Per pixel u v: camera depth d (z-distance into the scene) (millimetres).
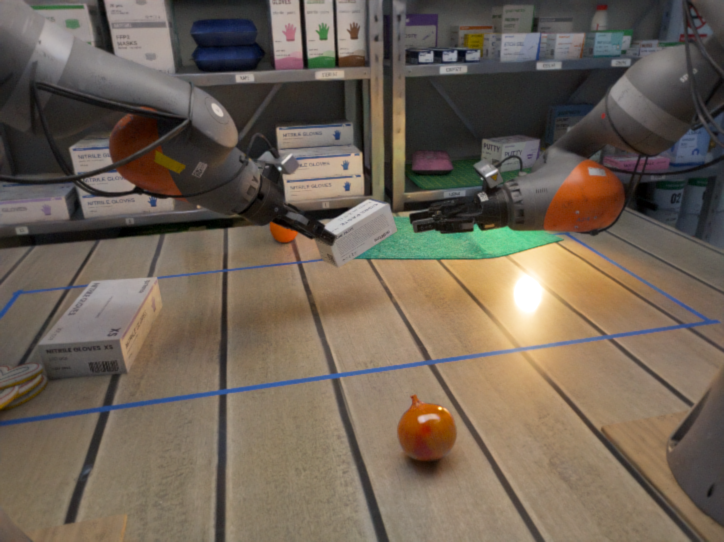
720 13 695
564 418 769
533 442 727
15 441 752
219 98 1915
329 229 992
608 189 946
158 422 782
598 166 971
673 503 620
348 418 780
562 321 1020
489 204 981
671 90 815
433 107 2086
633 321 1014
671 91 816
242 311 1086
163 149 734
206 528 613
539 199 964
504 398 814
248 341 980
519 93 2136
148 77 698
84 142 1538
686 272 1206
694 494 616
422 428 663
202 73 1452
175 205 1634
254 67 1500
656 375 858
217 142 746
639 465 673
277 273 1252
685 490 628
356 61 1547
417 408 686
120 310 960
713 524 591
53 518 630
